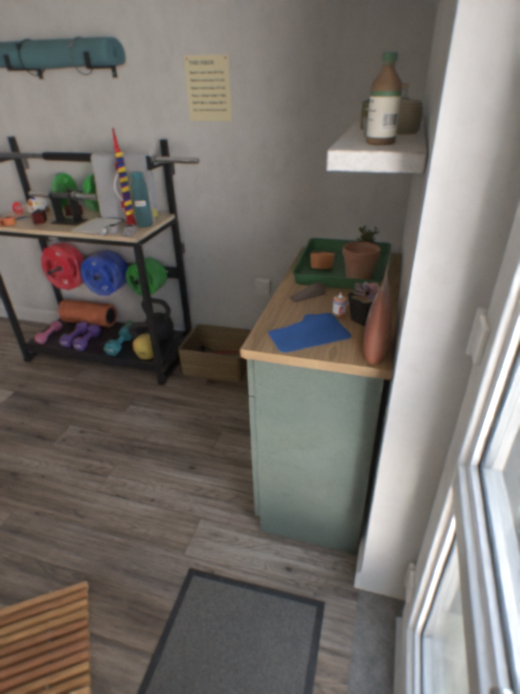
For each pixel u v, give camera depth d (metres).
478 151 0.740
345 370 1.165
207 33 1.904
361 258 1.497
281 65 1.889
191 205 2.341
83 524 1.723
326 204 2.140
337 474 1.405
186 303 2.600
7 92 2.301
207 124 2.102
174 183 2.303
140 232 2.073
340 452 1.352
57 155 2.160
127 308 2.836
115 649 1.351
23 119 2.355
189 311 2.655
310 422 1.323
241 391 2.398
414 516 1.235
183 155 2.212
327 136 1.982
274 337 1.265
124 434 2.139
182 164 2.238
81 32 2.046
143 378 2.519
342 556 1.587
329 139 1.986
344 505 1.473
